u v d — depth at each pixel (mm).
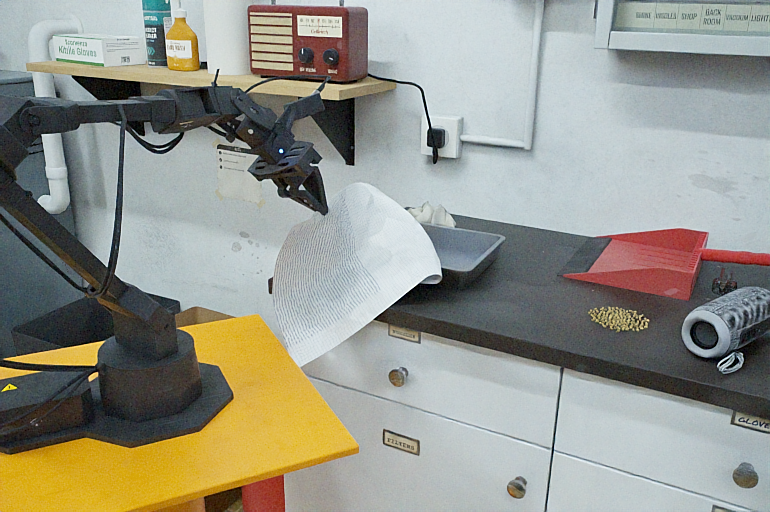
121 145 788
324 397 1236
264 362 1075
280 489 1626
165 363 900
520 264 1276
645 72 1310
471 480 1136
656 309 1099
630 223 1405
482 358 1058
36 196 2057
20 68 2140
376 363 1158
